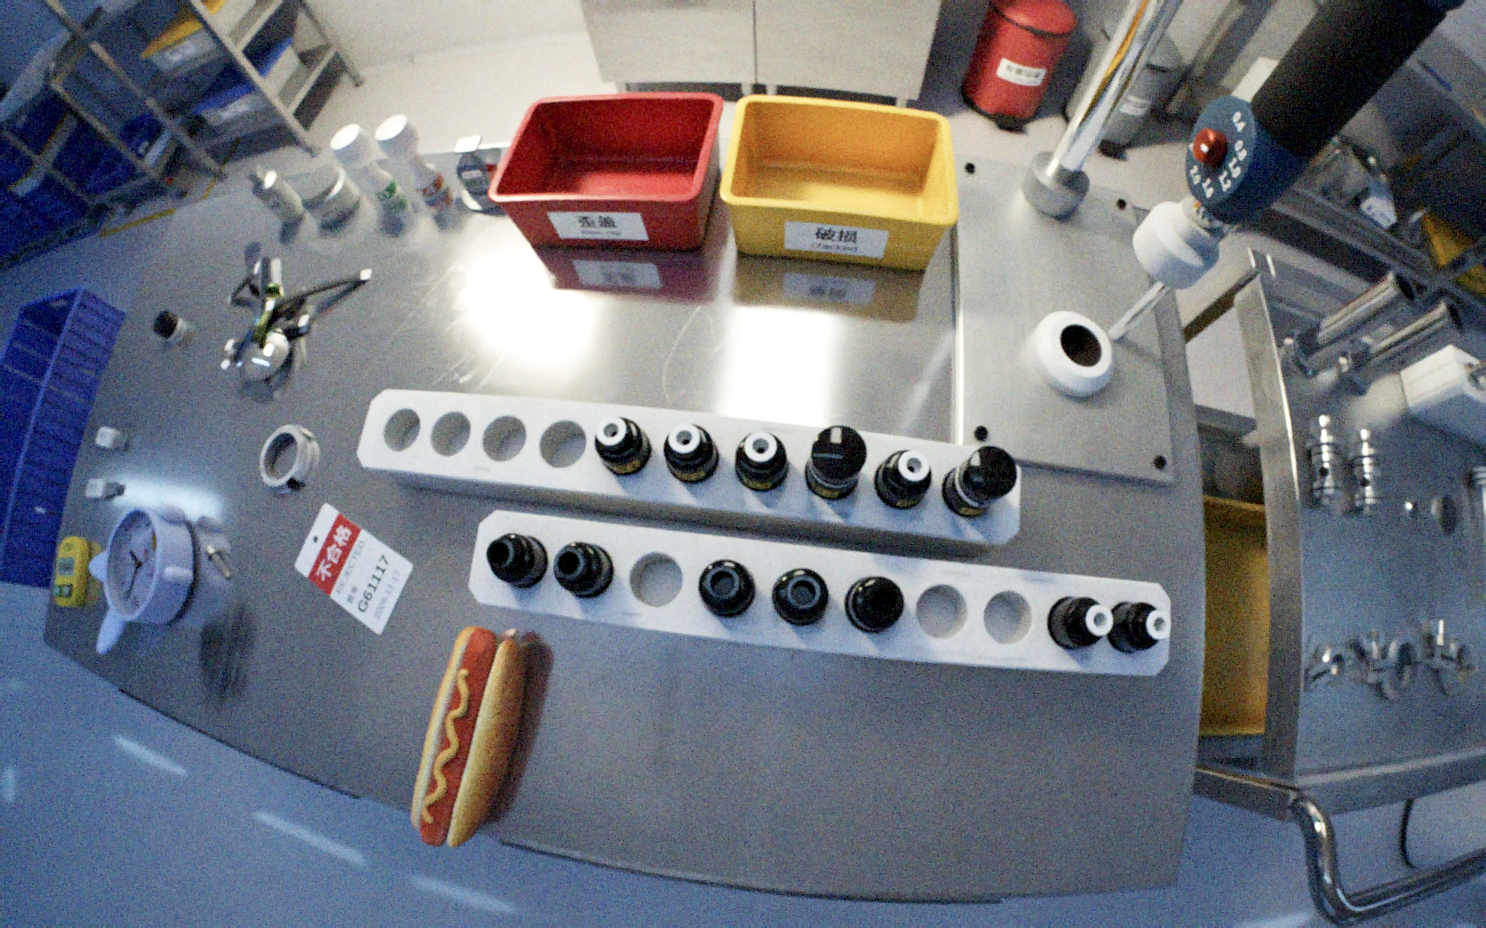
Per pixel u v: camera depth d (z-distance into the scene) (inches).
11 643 46.24
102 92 49.30
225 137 52.18
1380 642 13.40
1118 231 16.84
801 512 13.53
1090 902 40.35
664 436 13.97
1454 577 14.06
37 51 34.02
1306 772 13.07
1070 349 15.77
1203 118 7.67
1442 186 45.14
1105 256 16.61
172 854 41.28
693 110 15.92
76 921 37.98
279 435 16.05
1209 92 48.58
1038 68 47.94
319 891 41.27
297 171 59.11
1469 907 34.60
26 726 43.70
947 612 13.97
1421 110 37.07
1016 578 13.11
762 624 13.04
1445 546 14.33
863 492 13.60
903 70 47.99
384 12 53.39
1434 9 2.74
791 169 17.80
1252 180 6.90
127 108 55.20
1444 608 13.85
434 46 60.81
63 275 60.49
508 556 12.76
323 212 17.45
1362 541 14.53
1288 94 5.55
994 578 13.13
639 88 58.58
